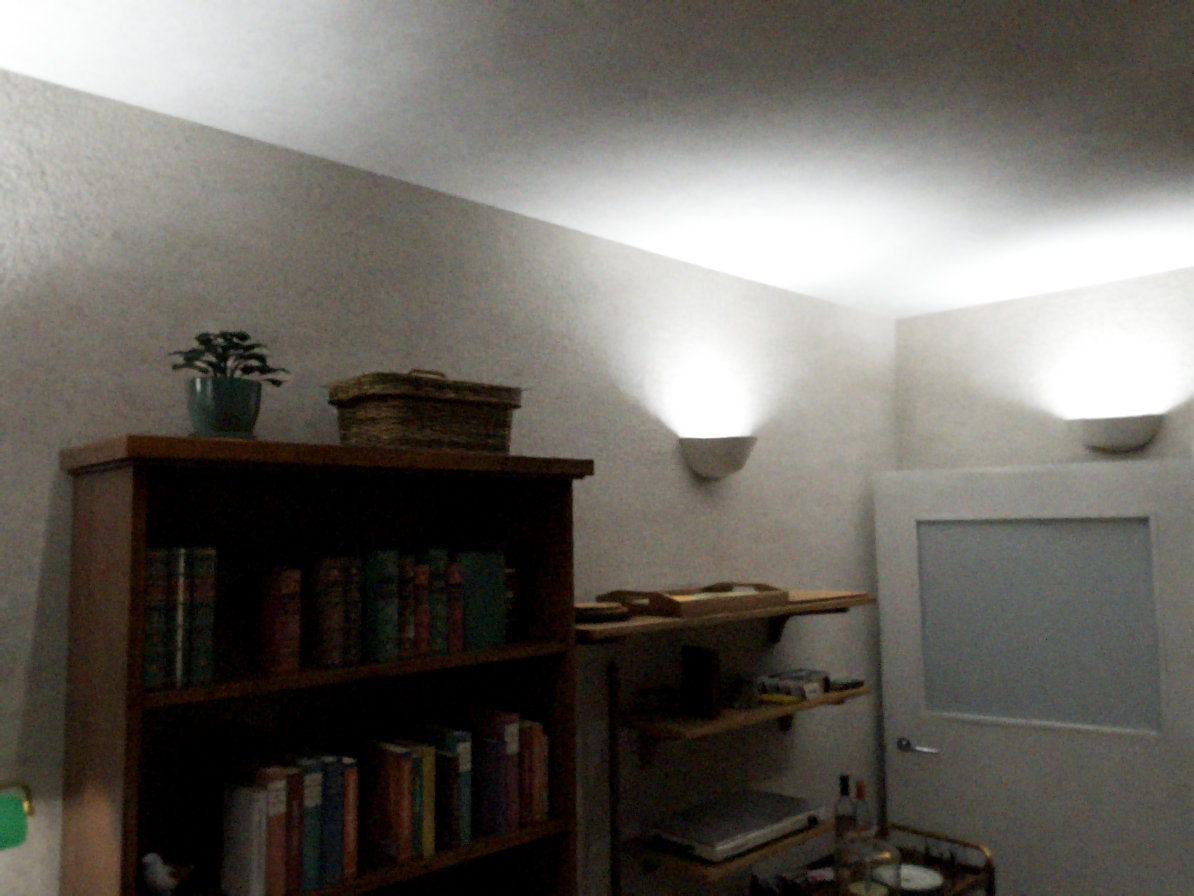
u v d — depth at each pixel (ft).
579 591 8.284
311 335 6.692
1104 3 4.951
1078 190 7.749
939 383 12.065
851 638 11.260
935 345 12.132
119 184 5.867
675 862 7.878
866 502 11.729
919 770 11.011
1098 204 8.100
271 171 6.574
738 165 7.111
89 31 5.091
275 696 6.178
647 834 8.282
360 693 6.603
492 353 7.810
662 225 8.505
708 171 7.223
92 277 5.718
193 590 5.006
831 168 7.197
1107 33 5.257
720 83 5.788
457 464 5.947
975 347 11.746
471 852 5.993
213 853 5.830
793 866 10.132
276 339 6.507
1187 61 5.591
